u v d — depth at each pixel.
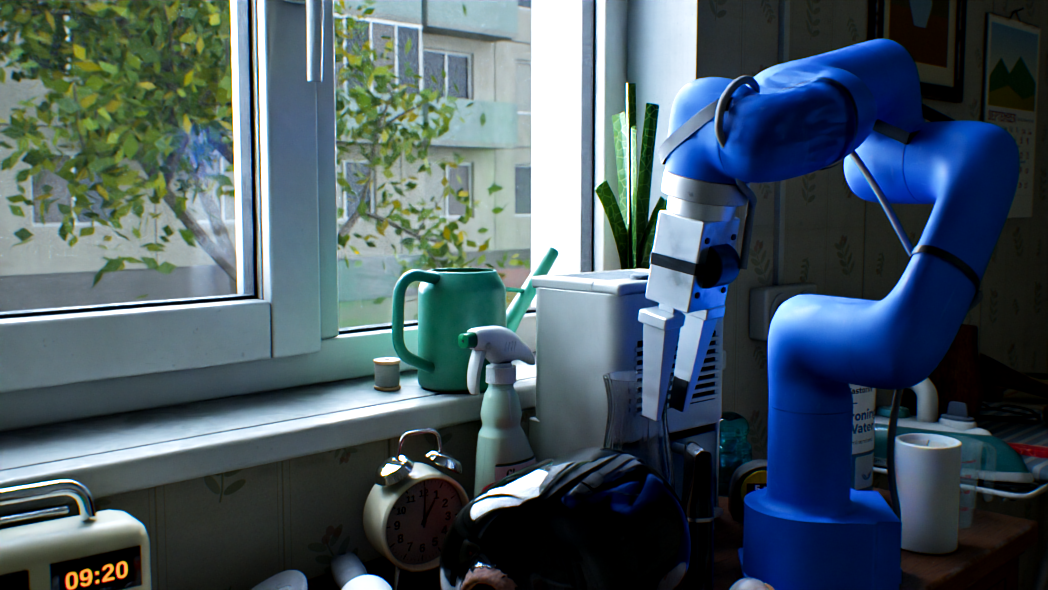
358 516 1.119
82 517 0.826
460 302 1.171
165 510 0.963
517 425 1.124
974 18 2.137
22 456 0.902
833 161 0.933
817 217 1.750
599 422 1.129
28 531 0.801
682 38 1.500
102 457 0.899
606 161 1.550
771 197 1.647
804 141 0.892
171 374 1.089
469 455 1.227
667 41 1.518
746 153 0.879
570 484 0.819
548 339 1.180
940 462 1.117
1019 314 2.419
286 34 1.133
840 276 1.818
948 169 0.969
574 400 1.155
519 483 0.821
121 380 1.052
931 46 1.985
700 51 1.491
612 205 1.429
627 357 1.113
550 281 1.175
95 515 0.831
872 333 0.935
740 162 0.887
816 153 0.908
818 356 0.985
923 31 1.957
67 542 0.794
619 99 1.561
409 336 1.309
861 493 1.089
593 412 1.135
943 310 0.928
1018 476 1.424
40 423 0.999
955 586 1.083
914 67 1.035
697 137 0.916
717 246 0.955
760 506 1.044
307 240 1.169
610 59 1.541
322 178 1.203
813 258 1.750
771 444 1.042
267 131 1.127
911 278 0.933
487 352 1.100
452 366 1.177
